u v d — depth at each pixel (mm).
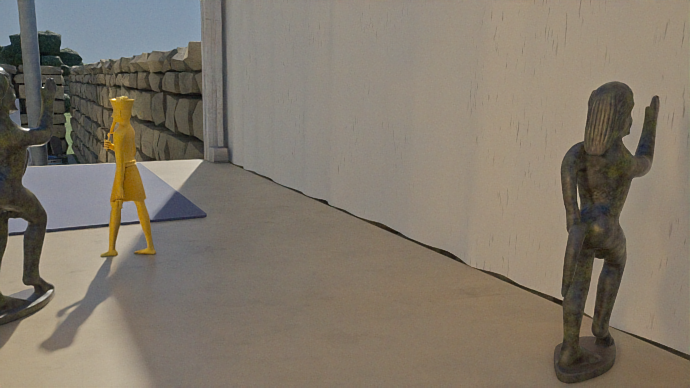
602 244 367
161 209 823
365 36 777
